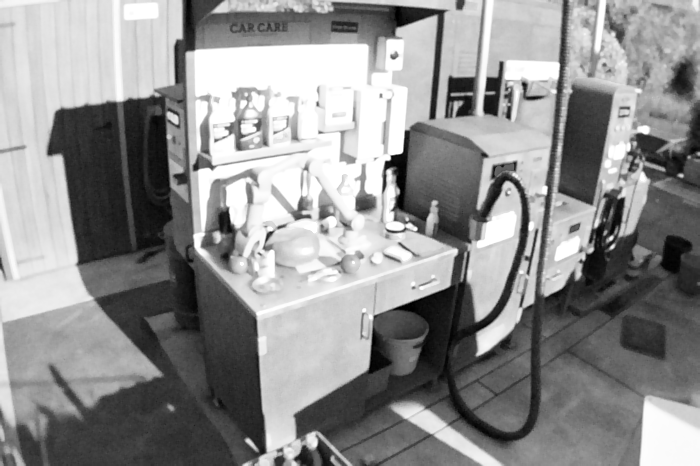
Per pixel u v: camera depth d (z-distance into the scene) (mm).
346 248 2288
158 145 3884
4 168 3214
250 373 2025
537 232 2822
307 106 2231
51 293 3404
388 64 2414
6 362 2673
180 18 3603
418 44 2811
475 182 2369
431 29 2825
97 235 3830
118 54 3432
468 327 2537
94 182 3672
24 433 2210
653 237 4860
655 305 3643
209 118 1996
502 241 2621
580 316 3496
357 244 2329
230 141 2058
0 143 3137
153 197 3946
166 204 4104
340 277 2079
